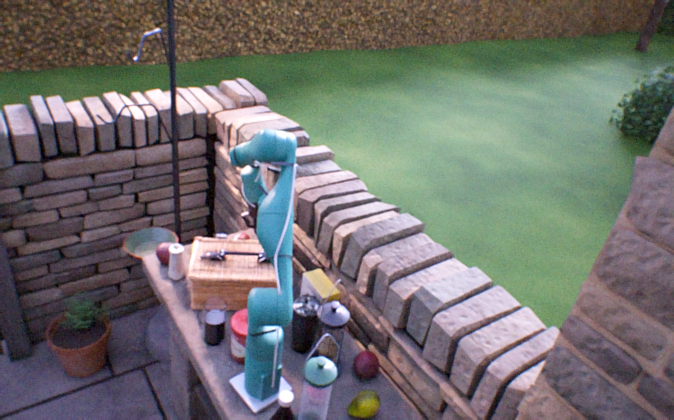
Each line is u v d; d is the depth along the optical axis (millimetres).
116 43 5310
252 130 2100
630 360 911
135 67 5443
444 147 4721
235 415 1349
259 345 1273
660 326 865
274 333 1307
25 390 2203
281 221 1294
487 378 1226
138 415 2172
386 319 1500
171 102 1898
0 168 1933
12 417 2094
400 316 1462
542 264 3369
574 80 7137
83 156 2112
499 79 6732
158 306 2704
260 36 6208
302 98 5298
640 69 8142
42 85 4756
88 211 2227
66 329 2260
